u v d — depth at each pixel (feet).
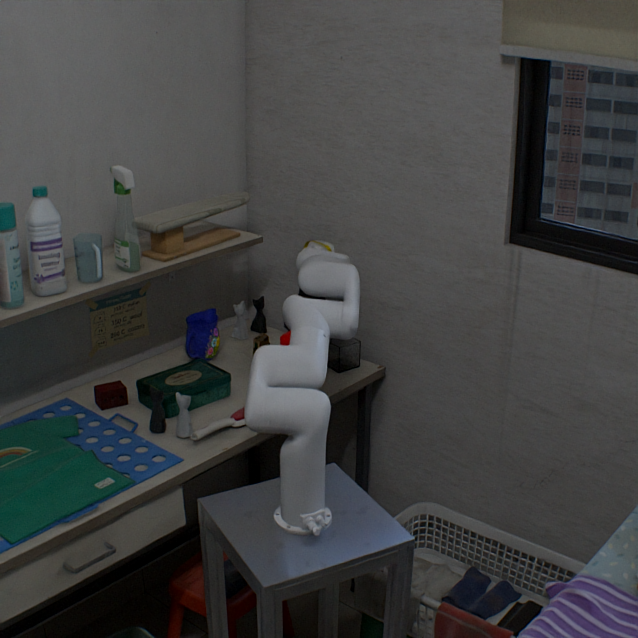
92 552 6.029
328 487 6.651
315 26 7.766
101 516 5.975
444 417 8.050
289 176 8.494
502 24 6.418
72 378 7.813
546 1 6.120
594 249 6.818
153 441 6.935
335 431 9.052
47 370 7.572
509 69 6.637
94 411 7.378
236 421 7.147
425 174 7.452
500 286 7.268
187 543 9.529
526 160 6.973
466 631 6.649
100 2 6.992
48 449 6.701
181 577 7.943
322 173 8.208
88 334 7.838
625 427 6.820
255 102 8.517
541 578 7.790
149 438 6.978
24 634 7.977
